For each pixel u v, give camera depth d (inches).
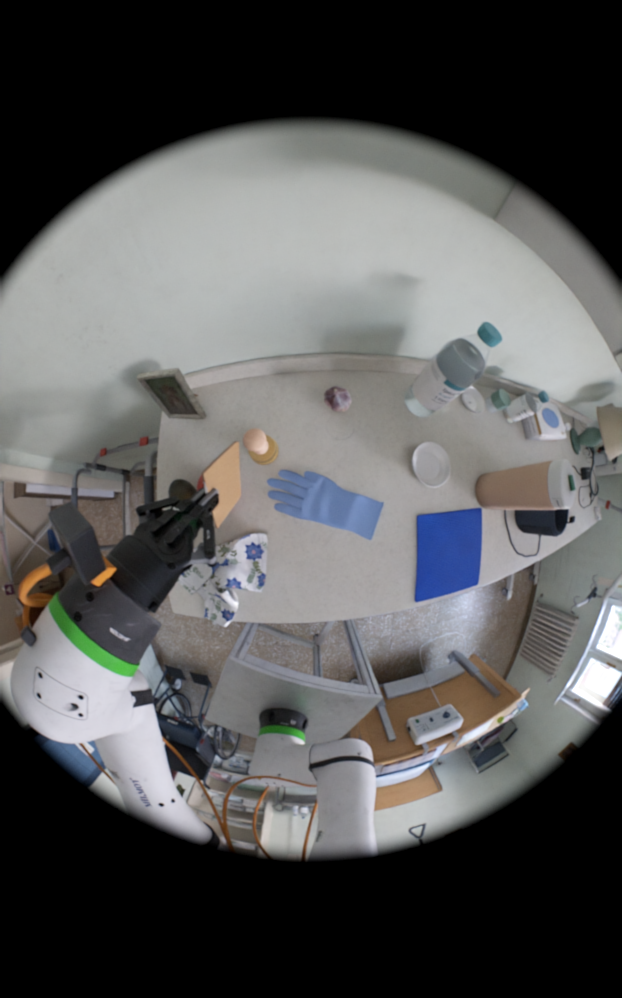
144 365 12.36
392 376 17.13
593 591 15.52
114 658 3.03
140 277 4.78
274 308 10.10
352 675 48.11
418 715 23.17
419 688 32.78
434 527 16.06
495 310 7.30
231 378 16.81
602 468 16.85
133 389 15.02
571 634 19.87
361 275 7.54
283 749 9.42
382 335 12.86
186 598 15.85
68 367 7.76
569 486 6.80
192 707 46.22
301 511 16.07
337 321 11.62
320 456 16.64
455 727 16.29
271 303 9.63
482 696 22.07
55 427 14.41
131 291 5.36
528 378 13.60
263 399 16.99
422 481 15.61
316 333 12.88
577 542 30.29
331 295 9.24
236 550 16.00
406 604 15.76
